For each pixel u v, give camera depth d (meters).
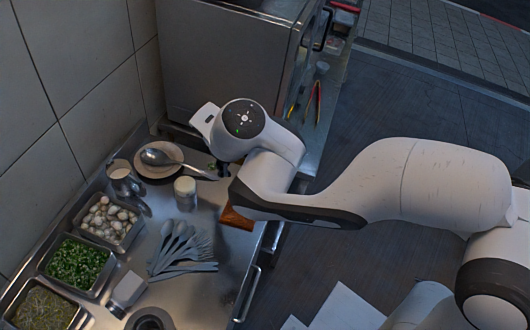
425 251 1.943
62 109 0.674
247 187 0.523
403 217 0.399
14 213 0.620
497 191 0.321
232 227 0.886
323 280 1.728
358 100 2.845
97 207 0.820
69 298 0.649
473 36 4.341
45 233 0.715
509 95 3.414
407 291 1.755
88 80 0.727
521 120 3.122
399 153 0.389
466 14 4.915
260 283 1.665
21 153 0.597
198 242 0.825
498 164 0.334
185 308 0.731
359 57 3.345
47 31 0.564
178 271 0.781
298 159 0.566
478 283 0.310
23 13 0.498
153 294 0.739
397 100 2.944
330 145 2.417
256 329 1.515
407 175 0.371
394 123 2.714
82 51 0.675
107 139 0.881
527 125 3.083
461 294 0.329
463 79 3.439
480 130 2.867
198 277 0.783
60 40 0.603
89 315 0.681
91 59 0.712
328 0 2.070
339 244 1.886
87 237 0.788
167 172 0.952
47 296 0.647
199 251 0.820
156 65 1.007
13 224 0.624
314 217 0.449
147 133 1.045
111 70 0.798
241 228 0.888
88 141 0.801
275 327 1.535
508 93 3.439
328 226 0.463
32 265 0.681
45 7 0.539
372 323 0.918
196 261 0.808
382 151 0.406
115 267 0.763
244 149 0.543
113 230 0.799
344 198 0.420
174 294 0.747
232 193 0.534
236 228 0.886
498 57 4.043
